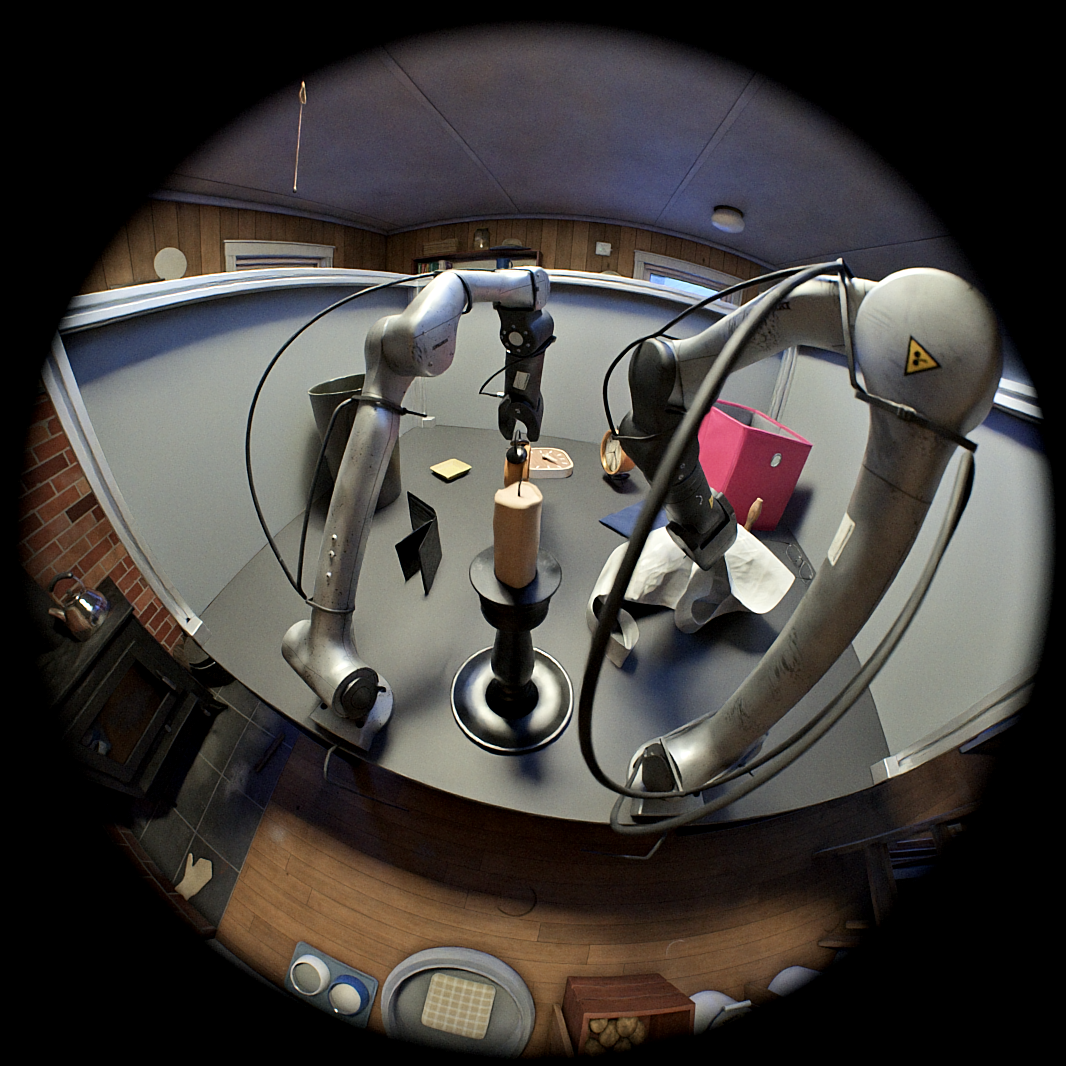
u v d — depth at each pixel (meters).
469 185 1.264
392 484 0.710
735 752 0.193
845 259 0.887
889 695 0.292
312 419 0.652
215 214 0.516
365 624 0.459
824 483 0.623
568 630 0.487
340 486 0.251
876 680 0.339
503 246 1.879
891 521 0.082
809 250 1.064
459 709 0.364
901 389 0.059
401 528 0.660
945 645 0.198
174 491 0.316
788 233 1.000
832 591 0.118
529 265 2.206
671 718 0.369
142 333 0.161
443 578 0.556
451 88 0.335
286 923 0.306
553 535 0.675
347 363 0.712
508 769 0.314
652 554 0.491
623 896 0.589
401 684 0.389
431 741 0.331
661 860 0.690
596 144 0.728
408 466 0.896
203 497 0.387
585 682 0.080
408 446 1.017
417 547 0.544
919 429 0.057
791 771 0.275
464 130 0.623
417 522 0.624
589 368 0.964
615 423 1.063
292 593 0.484
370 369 0.247
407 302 0.867
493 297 0.313
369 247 1.909
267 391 0.485
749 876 0.551
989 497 0.139
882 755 0.238
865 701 0.332
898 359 0.055
